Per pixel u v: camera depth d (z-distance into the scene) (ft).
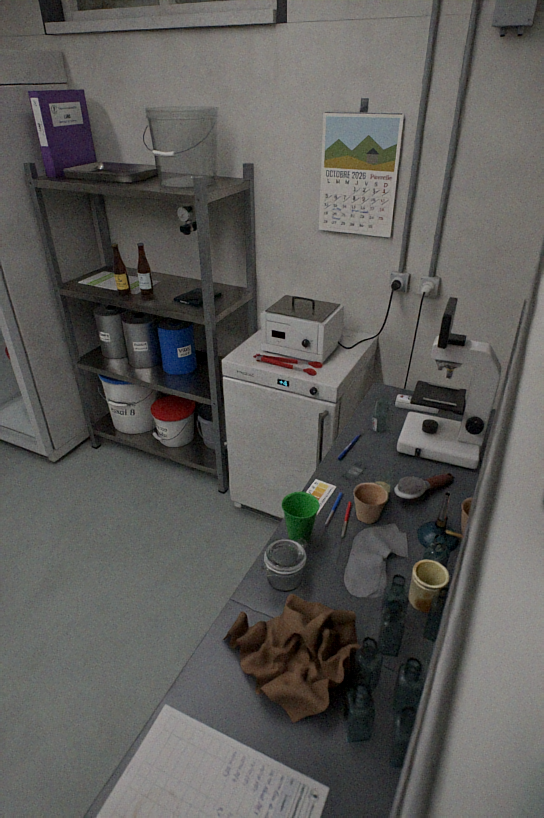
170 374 8.444
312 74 6.180
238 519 8.235
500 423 1.070
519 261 6.161
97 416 10.050
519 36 5.167
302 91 6.322
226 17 6.212
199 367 8.639
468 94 5.588
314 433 6.690
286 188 7.010
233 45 6.421
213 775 2.628
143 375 8.423
